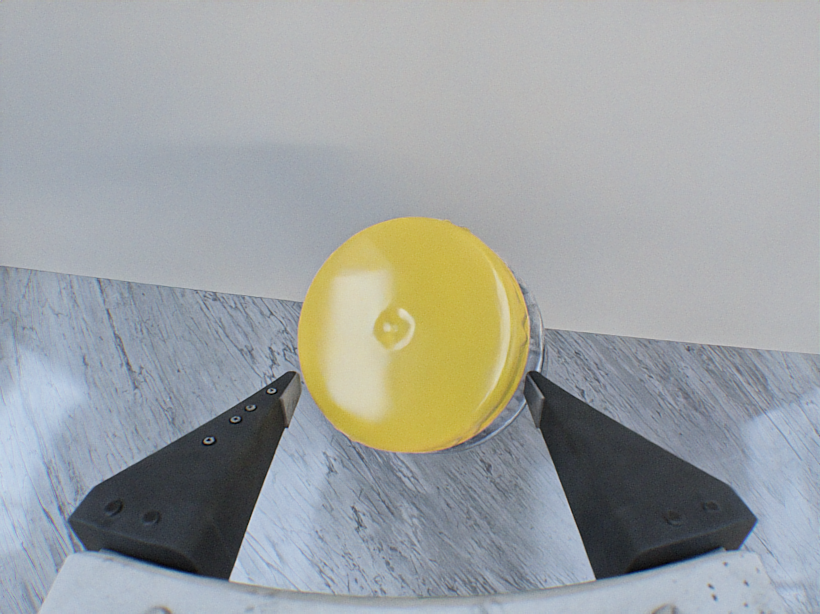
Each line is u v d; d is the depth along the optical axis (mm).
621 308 341
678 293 308
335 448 319
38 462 266
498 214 247
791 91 126
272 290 363
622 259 275
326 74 166
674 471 80
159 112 181
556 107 171
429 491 308
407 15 138
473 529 295
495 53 150
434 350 126
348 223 267
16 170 211
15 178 219
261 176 229
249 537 274
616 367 376
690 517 65
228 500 81
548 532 297
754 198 195
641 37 129
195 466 84
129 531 61
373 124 192
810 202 184
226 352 348
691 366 384
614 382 368
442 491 309
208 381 333
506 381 117
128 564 51
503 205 239
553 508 307
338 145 206
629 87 153
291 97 177
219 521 75
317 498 297
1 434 269
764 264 252
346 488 304
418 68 161
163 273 349
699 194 204
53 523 243
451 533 293
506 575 277
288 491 297
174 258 322
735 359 394
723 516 62
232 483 85
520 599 51
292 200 249
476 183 224
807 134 143
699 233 235
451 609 50
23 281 355
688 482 75
